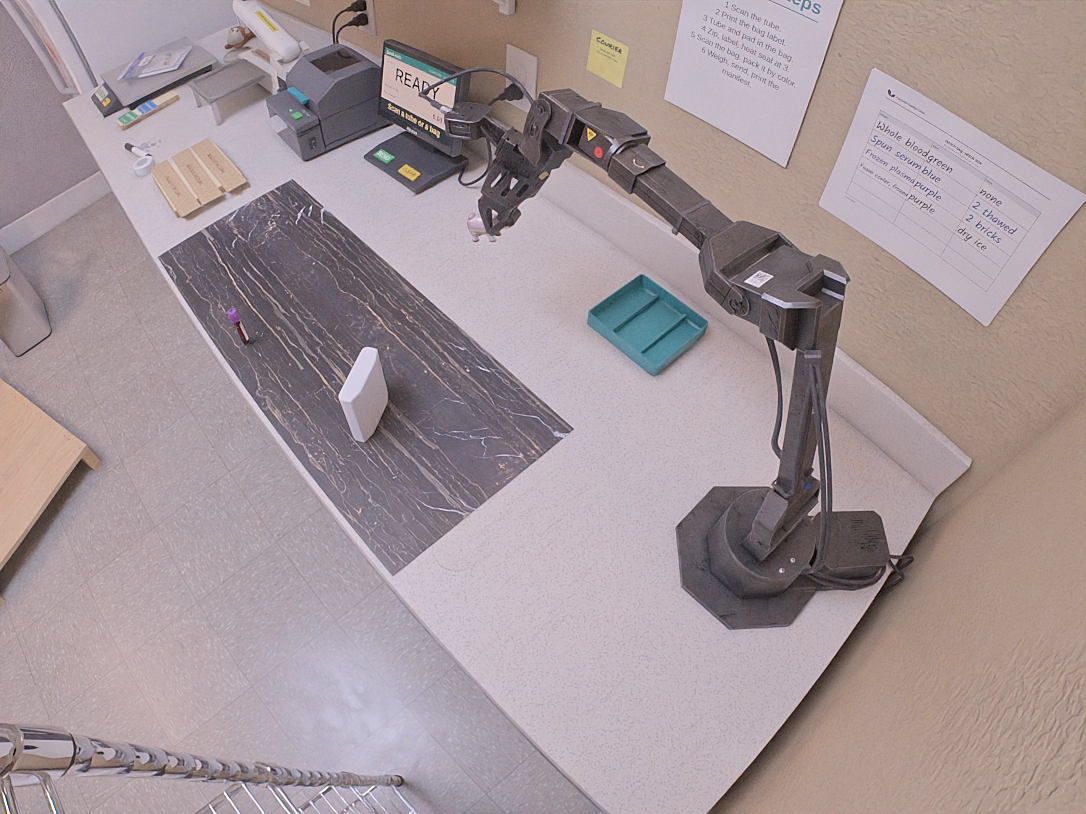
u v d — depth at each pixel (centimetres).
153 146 131.2
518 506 84.3
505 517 83.3
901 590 82.6
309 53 123.0
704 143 86.8
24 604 150.8
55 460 166.4
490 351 98.5
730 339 102.5
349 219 114.9
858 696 64.6
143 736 135.6
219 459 184.7
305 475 85.0
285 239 111.2
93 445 183.8
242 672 149.6
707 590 77.8
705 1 70.4
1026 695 33.5
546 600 77.3
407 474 85.9
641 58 84.9
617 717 69.5
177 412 193.2
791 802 55.0
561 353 98.9
